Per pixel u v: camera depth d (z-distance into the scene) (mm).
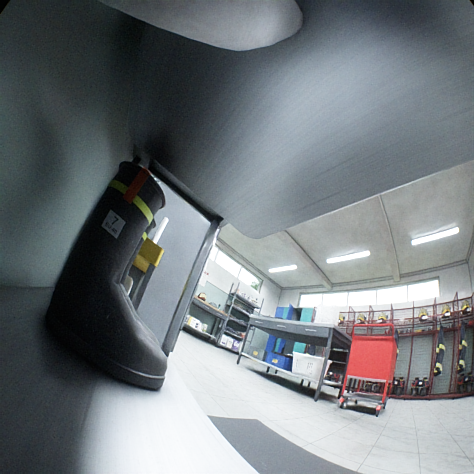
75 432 70
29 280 221
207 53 150
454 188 1243
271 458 404
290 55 128
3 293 96
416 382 1734
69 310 208
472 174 831
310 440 592
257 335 6166
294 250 4401
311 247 4290
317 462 382
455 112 56
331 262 4428
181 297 716
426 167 130
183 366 1264
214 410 713
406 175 158
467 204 1150
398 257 3063
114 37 153
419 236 2331
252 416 798
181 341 2539
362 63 99
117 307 276
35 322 150
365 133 156
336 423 870
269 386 1883
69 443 52
